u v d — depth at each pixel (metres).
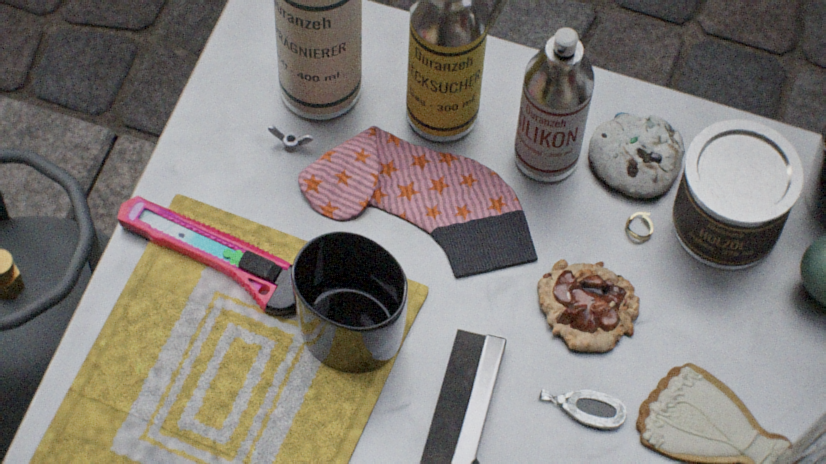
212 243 1.303
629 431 1.249
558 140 1.295
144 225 1.305
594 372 1.271
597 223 1.334
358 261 1.255
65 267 1.772
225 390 1.252
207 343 1.270
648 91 1.397
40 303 1.617
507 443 1.242
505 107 1.385
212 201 1.335
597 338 1.273
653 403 1.252
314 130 1.369
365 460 1.232
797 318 1.298
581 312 1.273
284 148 1.357
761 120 1.386
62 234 1.803
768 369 1.276
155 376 1.256
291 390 1.253
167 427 1.236
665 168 1.341
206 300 1.288
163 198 1.335
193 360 1.263
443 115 1.330
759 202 1.263
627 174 1.337
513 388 1.263
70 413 1.239
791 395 1.266
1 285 1.715
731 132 1.289
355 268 1.267
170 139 1.362
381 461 1.232
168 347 1.268
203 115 1.374
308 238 1.321
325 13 1.250
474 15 1.244
